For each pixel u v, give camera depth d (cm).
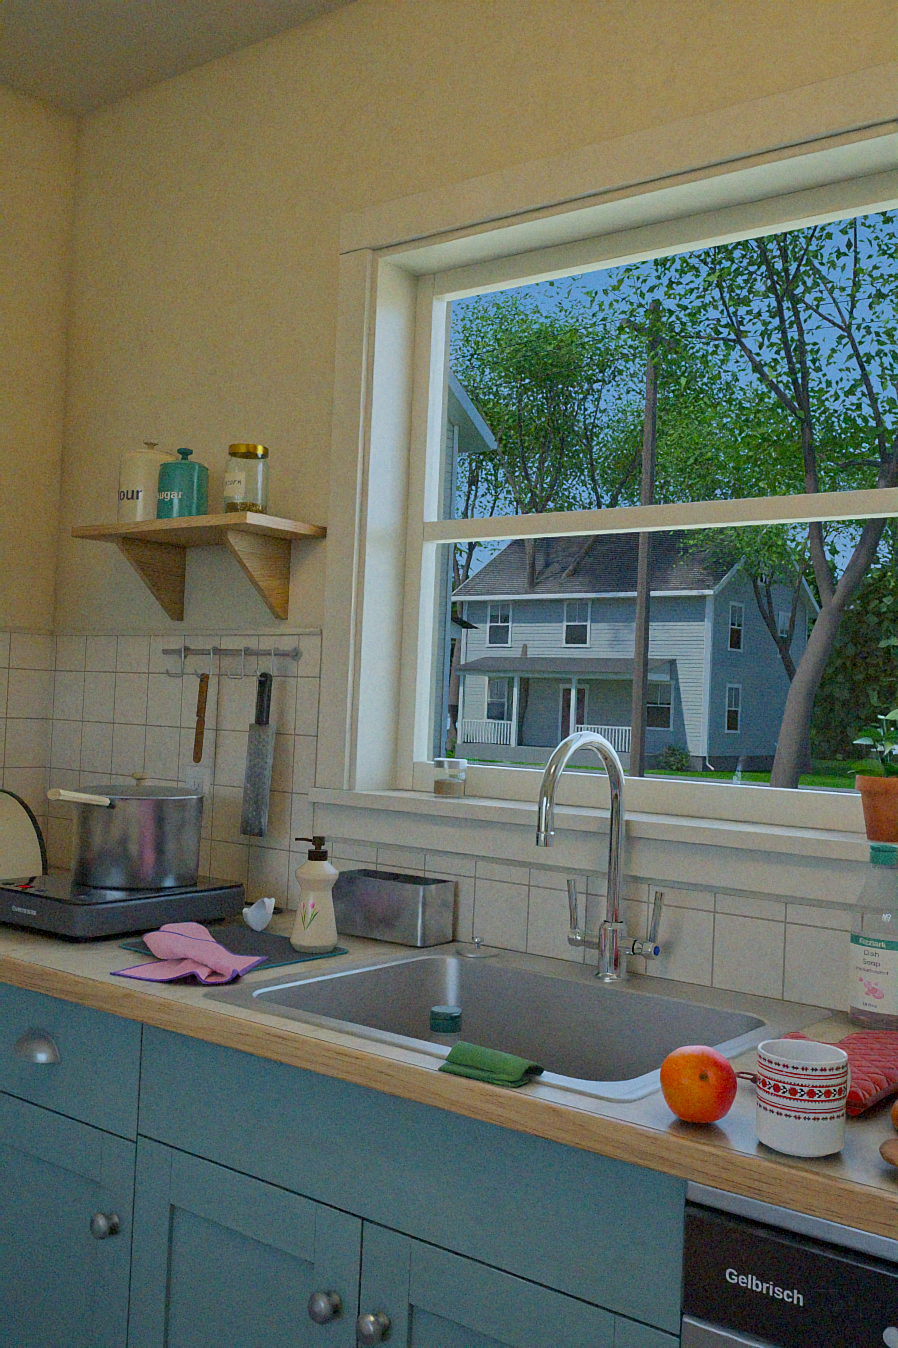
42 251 281.3
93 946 193.8
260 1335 153.3
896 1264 106.8
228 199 255.4
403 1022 191.2
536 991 187.4
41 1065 181.1
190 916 211.2
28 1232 182.5
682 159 190.6
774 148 182.9
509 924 205.1
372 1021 185.7
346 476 230.1
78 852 212.9
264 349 247.0
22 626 279.0
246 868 242.9
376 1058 139.3
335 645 229.8
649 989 178.8
